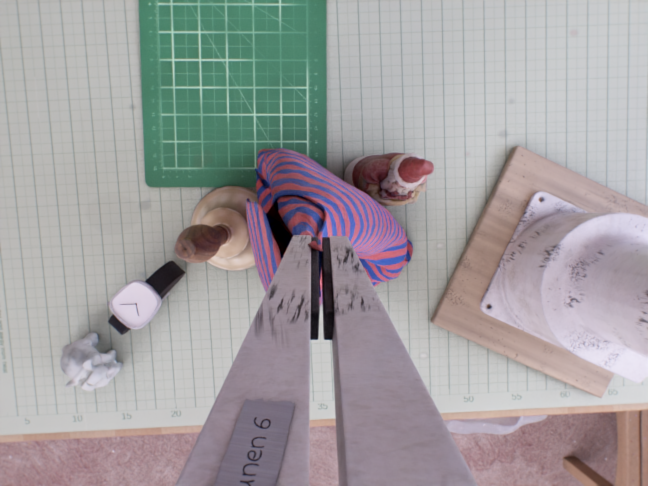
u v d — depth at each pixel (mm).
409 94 401
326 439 1212
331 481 1222
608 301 286
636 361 338
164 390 420
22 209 404
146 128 397
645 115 406
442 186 408
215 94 395
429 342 420
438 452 59
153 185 401
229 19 390
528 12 396
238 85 395
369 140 404
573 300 325
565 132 406
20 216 404
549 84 402
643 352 272
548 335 349
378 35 396
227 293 413
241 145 400
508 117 404
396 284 415
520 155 398
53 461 1204
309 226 137
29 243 406
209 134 398
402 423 63
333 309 89
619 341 292
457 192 409
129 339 415
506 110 403
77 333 414
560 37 399
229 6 389
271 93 396
